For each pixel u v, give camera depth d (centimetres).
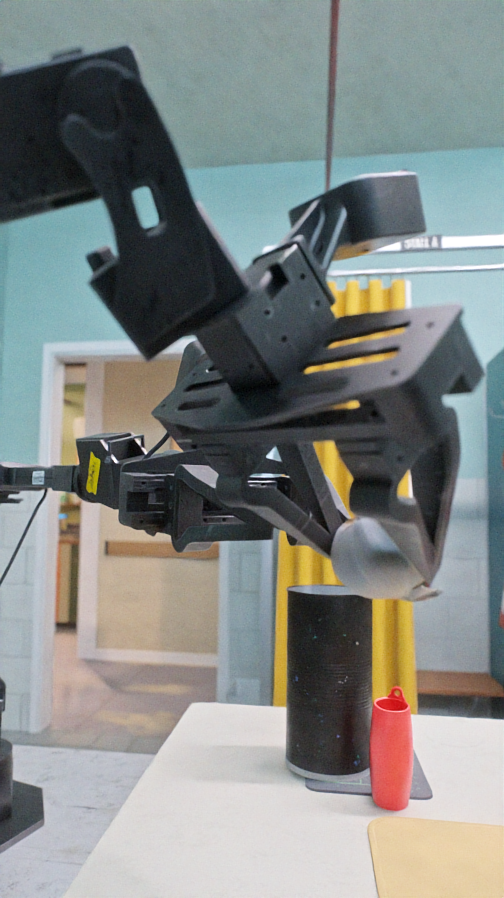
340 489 200.2
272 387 22.0
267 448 27.7
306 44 242.4
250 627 306.3
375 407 19.6
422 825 54.2
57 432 340.6
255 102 276.9
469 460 296.7
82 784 82.8
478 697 254.0
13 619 325.7
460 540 294.4
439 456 22.7
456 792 61.4
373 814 56.6
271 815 56.2
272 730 78.9
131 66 16.7
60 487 58.3
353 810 57.3
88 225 337.7
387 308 202.7
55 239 340.1
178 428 28.0
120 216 17.8
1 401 337.1
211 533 34.2
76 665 463.8
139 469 39.5
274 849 50.4
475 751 72.4
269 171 324.3
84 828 71.1
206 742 74.4
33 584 325.6
